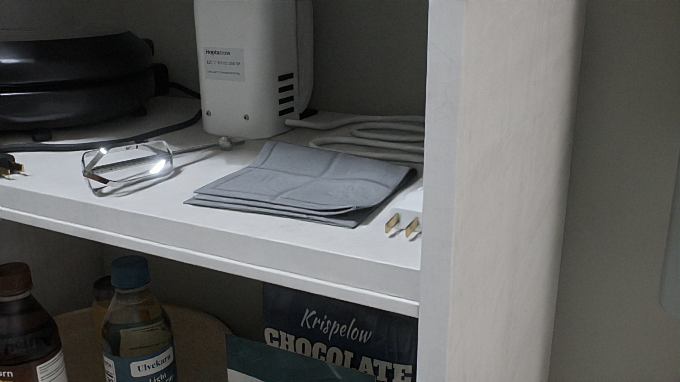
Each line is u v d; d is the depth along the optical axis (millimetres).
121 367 663
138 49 680
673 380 658
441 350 351
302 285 385
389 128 664
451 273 336
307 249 379
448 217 327
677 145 598
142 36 857
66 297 960
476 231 364
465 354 381
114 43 656
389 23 695
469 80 315
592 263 664
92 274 999
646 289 646
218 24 605
